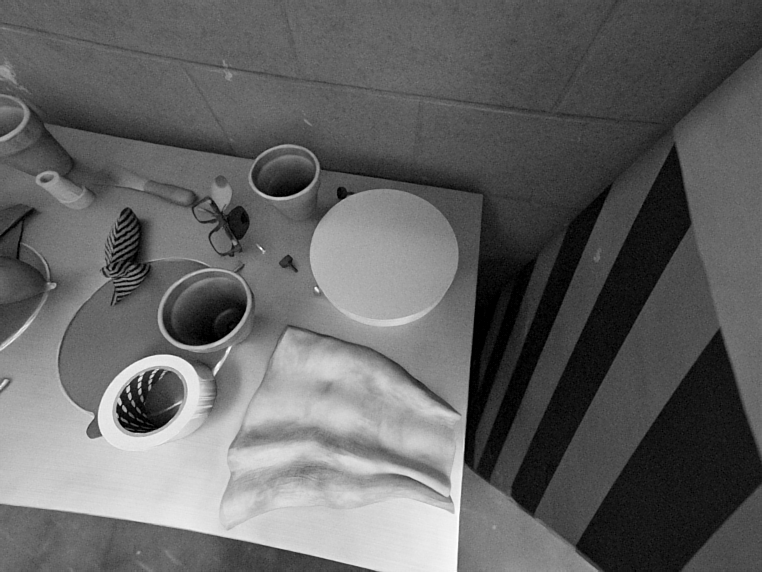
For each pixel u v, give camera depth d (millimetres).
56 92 616
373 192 530
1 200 571
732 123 373
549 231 725
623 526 422
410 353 473
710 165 386
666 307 405
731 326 330
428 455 399
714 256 359
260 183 501
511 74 420
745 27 350
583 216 633
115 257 493
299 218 550
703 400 345
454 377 460
